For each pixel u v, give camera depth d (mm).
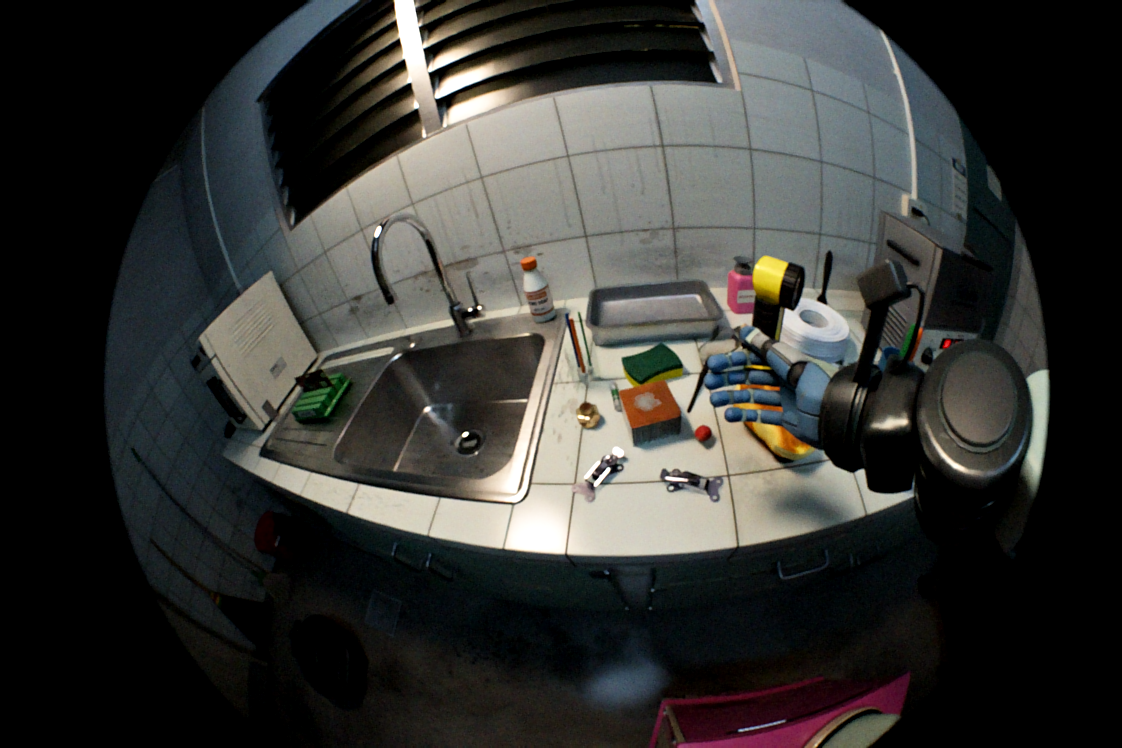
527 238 688
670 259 687
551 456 450
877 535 362
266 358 699
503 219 657
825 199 480
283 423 700
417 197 612
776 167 469
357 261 738
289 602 903
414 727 510
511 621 929
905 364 87
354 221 645
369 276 776
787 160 447
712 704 433
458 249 716
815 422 151
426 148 520
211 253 613
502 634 888
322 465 517
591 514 372
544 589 595
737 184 526
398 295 821
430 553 500
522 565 438
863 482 287
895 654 292
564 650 821
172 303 476
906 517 314
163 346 445
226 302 838
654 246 670
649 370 501
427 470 714
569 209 631
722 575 431
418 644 845
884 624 445
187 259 522
